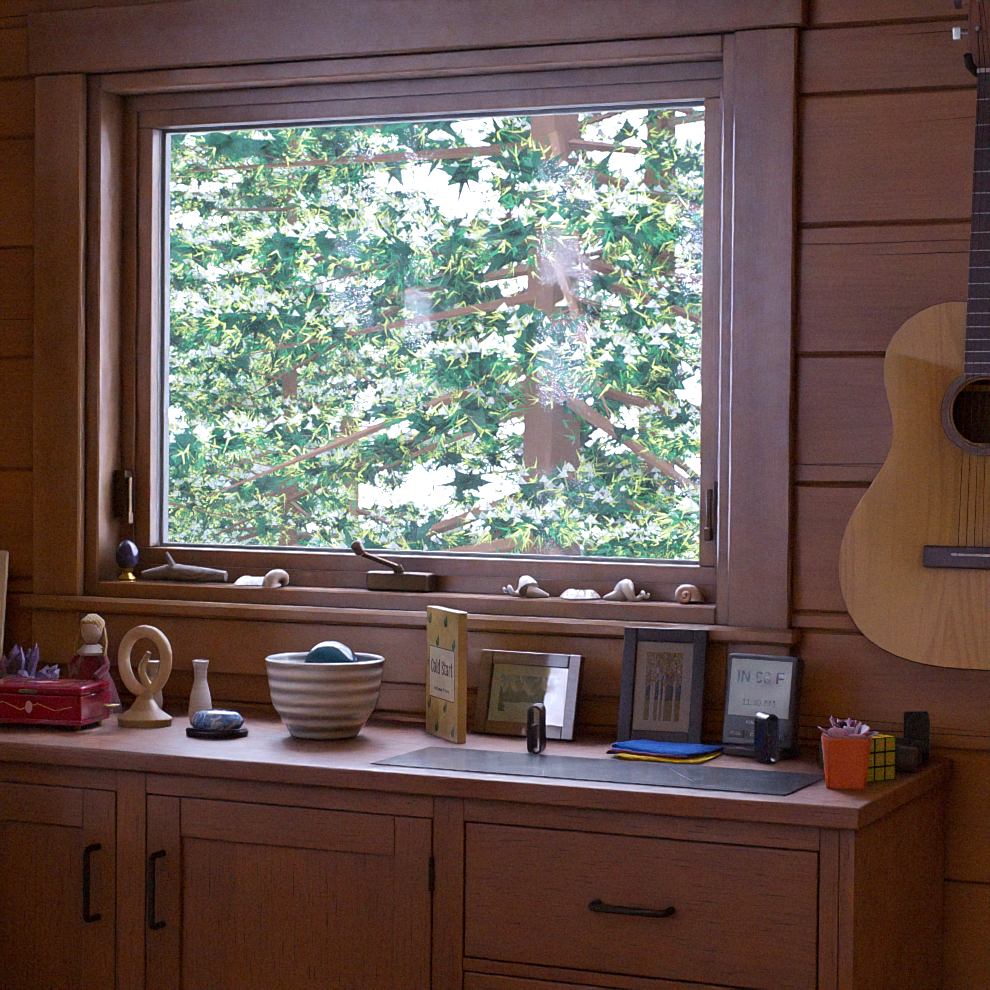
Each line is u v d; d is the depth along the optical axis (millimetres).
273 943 3179
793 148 3326
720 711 3407
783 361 3337
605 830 2966
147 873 3252
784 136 3330
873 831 2908
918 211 3271
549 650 3499
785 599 3342
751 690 3262
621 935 2959
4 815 3351
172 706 3768
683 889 2923
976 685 3251
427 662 3467
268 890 3181
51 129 3850
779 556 3345
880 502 3138
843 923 2838
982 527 3079
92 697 3481
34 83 3886
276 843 3166
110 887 3278
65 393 3848
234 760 3171
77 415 3839
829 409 3331
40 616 3877
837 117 3317
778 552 3345
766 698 3247
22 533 3913
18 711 3468
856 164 3307
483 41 3517
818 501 3339
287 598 3705
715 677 3390
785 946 2869
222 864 3211
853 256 3311
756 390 3354
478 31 3520
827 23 3323
